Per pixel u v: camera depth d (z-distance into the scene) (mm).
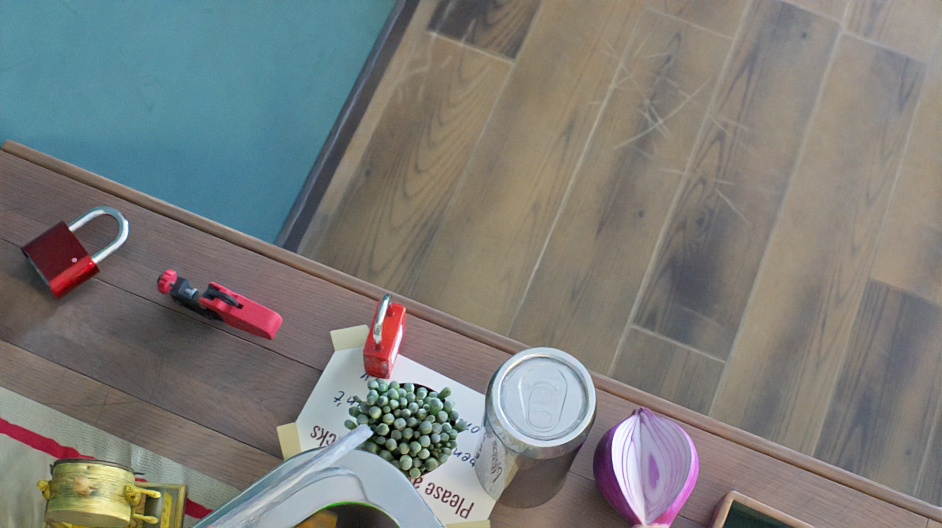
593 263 1998
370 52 2020
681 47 2149
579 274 1991
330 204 2020
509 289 1978
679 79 2126
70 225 952
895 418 1921
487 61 2126
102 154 1192
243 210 1689
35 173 983
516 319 1960
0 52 945
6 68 963
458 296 1971
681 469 859
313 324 946
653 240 2016
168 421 915
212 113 1437
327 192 2028
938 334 1974
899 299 1993
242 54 1459
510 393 756
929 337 1971
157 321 942
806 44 2160
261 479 762
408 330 946
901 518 906
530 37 2145
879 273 2008
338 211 2016
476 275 1984
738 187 2056
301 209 1919
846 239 2028
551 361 767
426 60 2122
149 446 908
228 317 913
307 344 940
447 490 902
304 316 948
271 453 909
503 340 946
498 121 2085
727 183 2058
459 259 1993
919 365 1954
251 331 917
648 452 875
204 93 1389
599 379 937
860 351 1959
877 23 2181
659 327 1963
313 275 962
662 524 856
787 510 906
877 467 1892
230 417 917
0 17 926
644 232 2021
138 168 1289
